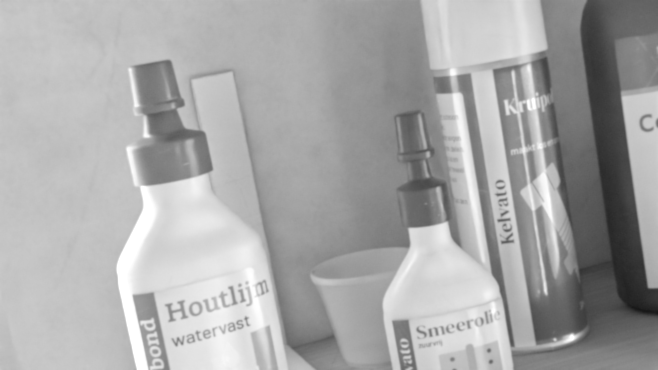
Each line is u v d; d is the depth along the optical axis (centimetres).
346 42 58.4
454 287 43.7
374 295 60.5
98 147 54.8
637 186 51.7
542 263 50.1
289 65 57.5
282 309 58.8
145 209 42.5
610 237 54.5
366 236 60.0
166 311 41.5
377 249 60.2
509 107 48.8
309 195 58.6
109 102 54.7
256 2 56.6
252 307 42.8
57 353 55.2
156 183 41.4
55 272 54.8
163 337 41.6
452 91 49.7
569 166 63.6
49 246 54.5
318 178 58.7
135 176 42.0
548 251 50.1
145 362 42.2
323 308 59.6
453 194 52.0
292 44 57.5
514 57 48.7
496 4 48.0
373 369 52.7
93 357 55.8
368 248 60.1
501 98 48.7
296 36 57.5
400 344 44.1
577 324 51.4
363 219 59.8
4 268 53.9
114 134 55.0
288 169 58.1
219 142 56.2
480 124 49.2
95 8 54.0
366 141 59.4
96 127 54.6
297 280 58.9
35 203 54.1
